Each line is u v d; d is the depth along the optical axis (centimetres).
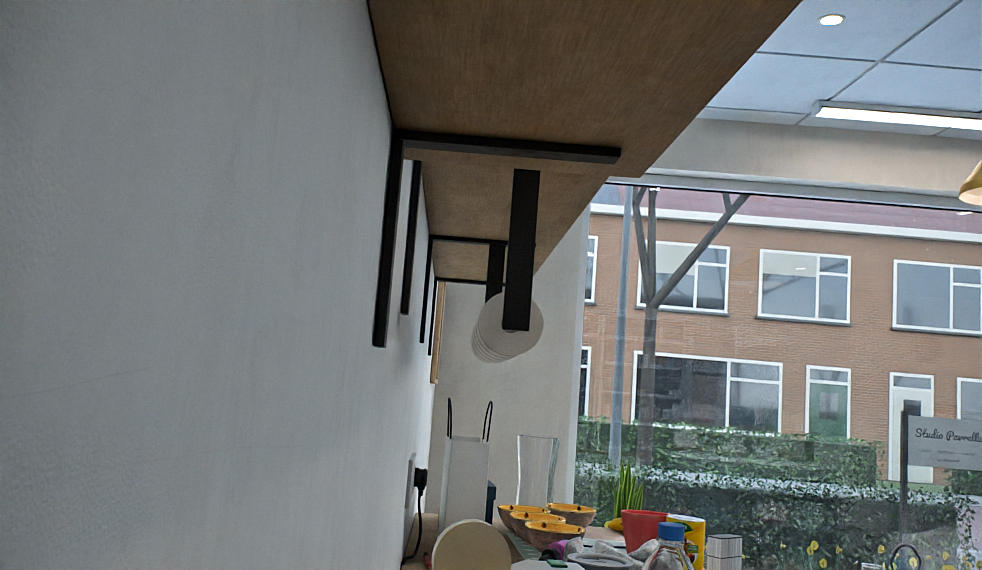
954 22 291.5
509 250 97.0
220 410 23.4
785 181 407.9
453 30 48.5
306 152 32.6
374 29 49.4
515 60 52.1
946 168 404.1
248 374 26.3
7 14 11.3
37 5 12.1
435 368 269.7
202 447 22.0
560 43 49.2
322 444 43.5
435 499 378.4
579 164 73.9
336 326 44.8
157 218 17.4
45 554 13.7
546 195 121.1
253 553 29.4
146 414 17.8
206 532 23.2
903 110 371.7
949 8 284.0
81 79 13.6
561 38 48.5
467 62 53.0
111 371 15.8
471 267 198.1
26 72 11.9
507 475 380.6
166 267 18.2
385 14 47.2
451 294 390.0
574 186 114.8
